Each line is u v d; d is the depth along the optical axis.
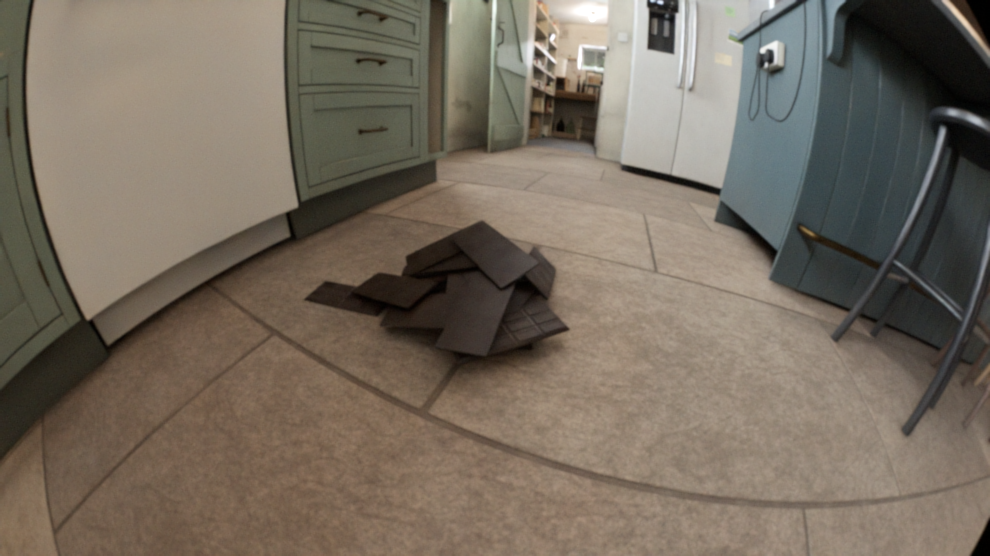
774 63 0.506
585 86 5.006
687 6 1.236
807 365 0.377
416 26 0.853
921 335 0.314
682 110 1.649
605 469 0.282
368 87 0.784
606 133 2.618
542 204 1.124
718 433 0.300
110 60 0.155
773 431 0.280
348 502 0.238
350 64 0.694
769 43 0.536
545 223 0.939
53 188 0.136
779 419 0.295
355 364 0.408
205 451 0.241
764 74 0.623
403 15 0.776
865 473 0.152
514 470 0.286
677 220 1.102
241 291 0.548
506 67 2.153
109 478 0.140
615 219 1.028
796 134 0.495
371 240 0.785
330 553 0.188
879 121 0.263
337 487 0.250
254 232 0.663
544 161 2.147
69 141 0.142
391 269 0.651
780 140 0.586
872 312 0.458
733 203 0.960
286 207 0.666
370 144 0.887
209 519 0.174
